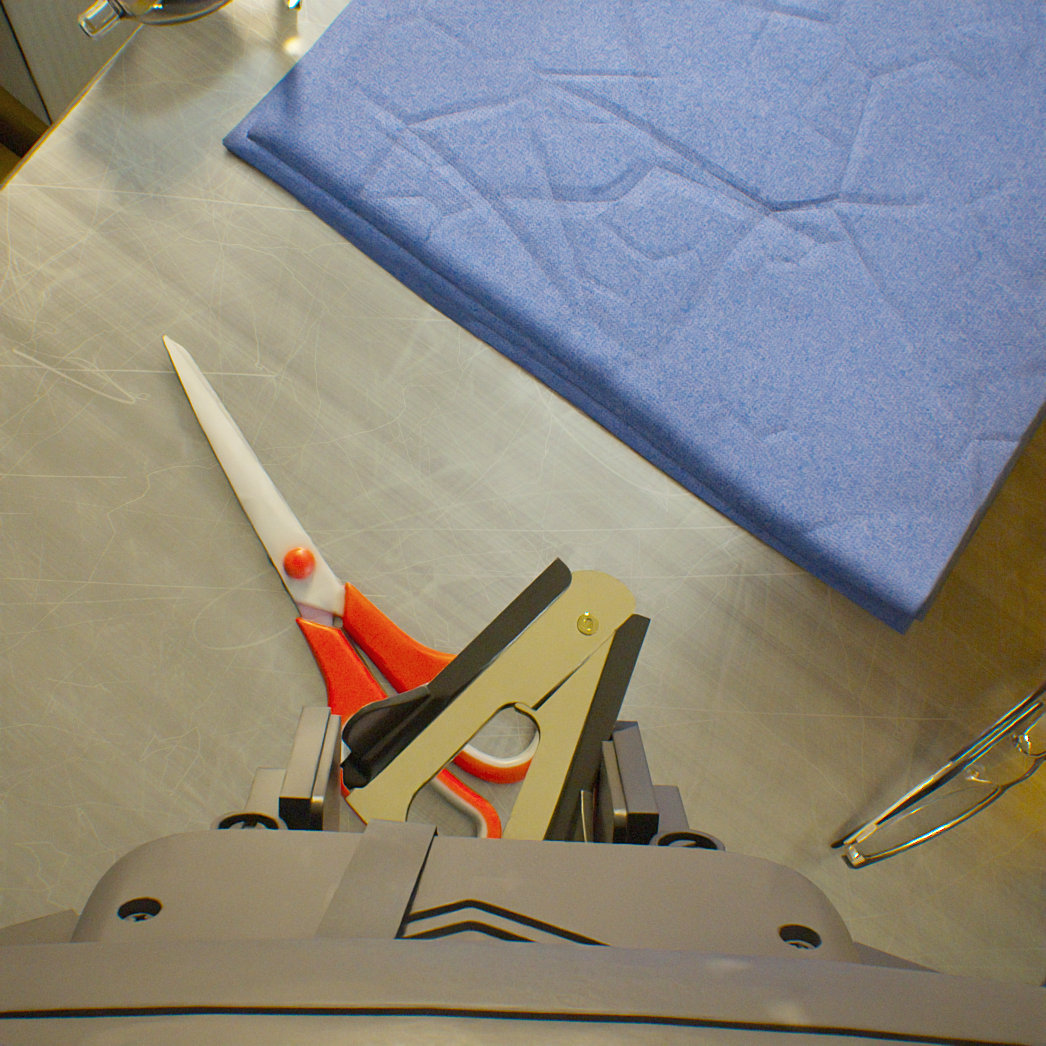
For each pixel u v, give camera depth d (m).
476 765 0.524
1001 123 0.604
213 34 0.584
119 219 0.565
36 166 0.566
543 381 0.565
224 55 0.583
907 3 0.612
